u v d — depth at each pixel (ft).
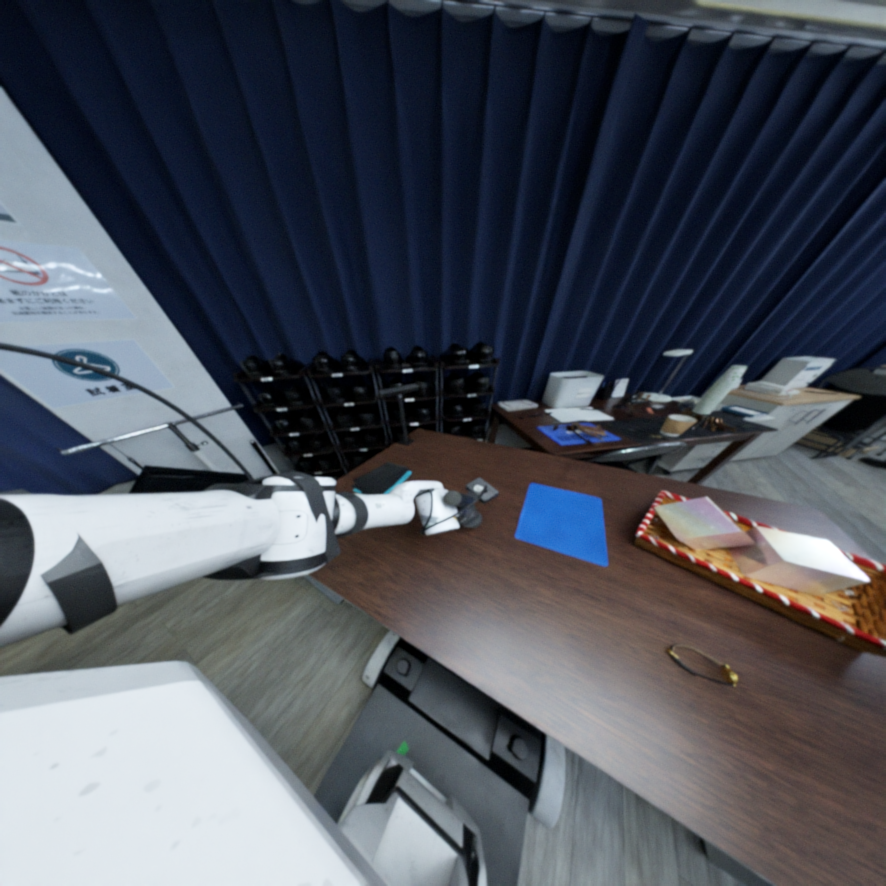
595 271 3.934
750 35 2.649
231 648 3.166
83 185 2.622
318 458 5.281
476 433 4.789
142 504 0.484
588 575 1.741
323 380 4.414
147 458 3.193
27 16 2.010
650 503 2.361
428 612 1.558
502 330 4.390
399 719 2.251
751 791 0.949
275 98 2.516
